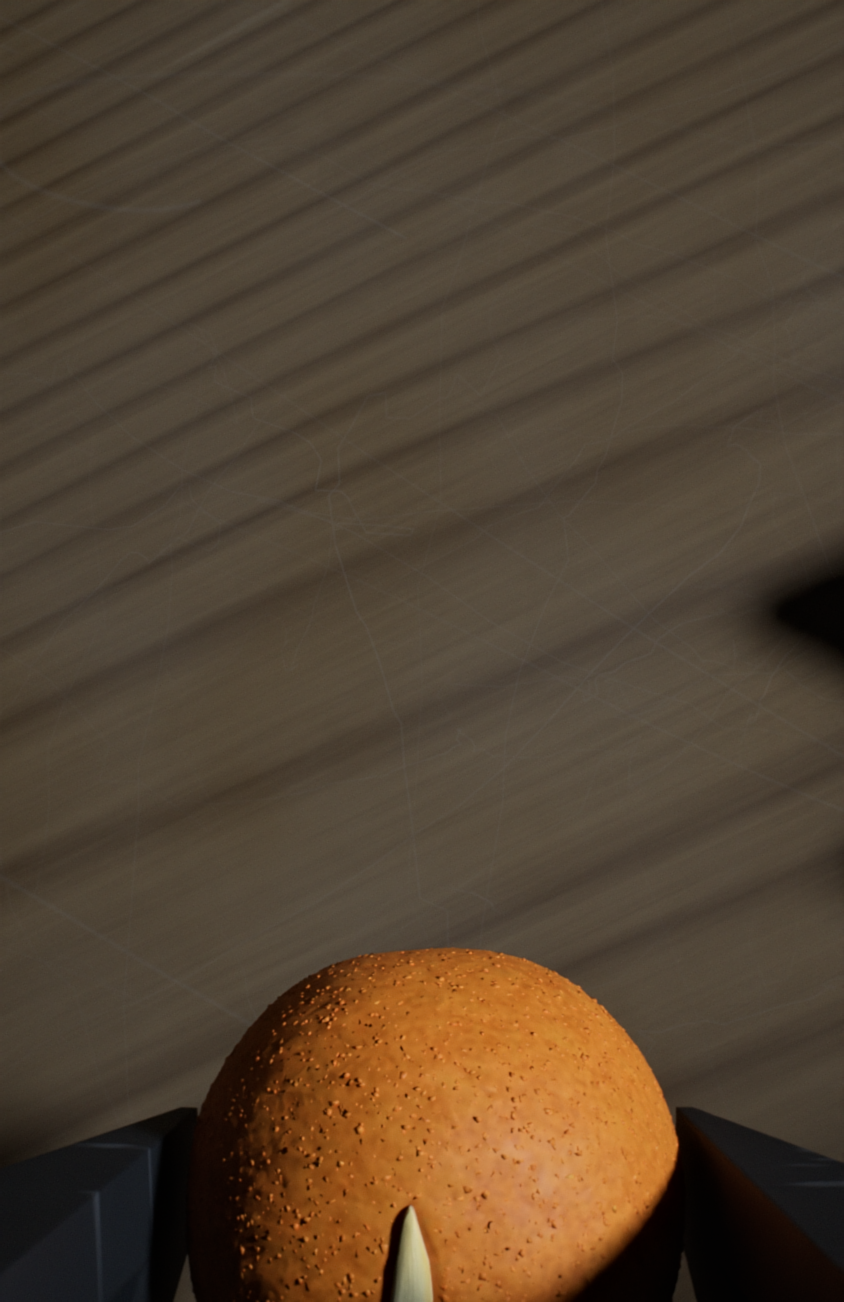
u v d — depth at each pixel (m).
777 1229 0.144
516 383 0.249
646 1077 0.167
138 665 0.251
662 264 0.248
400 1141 0.152
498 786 0.244
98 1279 0.151
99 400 0.256
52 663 0.253
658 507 0.245
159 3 0.260
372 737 0.246
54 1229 0.140
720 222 0.247
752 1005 0.237
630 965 0.239
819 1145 0.234
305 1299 0.153
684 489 0.244
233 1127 0.162
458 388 0.250
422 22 0.255
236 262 0.255
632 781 0.242
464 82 0.254
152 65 0.260
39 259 0.259
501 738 0.244
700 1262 0.170
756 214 0.247
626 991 0.239
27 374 0.257
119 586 0.253
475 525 0.247
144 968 0.247
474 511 0.248
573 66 0.252
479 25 0.254
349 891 0.245
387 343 0.251
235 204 0.256
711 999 0.238
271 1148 0.157
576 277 0.249
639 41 0.251
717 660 0.242
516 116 0.252
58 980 0.249
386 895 0.244
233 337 0.254
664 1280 0.161
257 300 0.254
